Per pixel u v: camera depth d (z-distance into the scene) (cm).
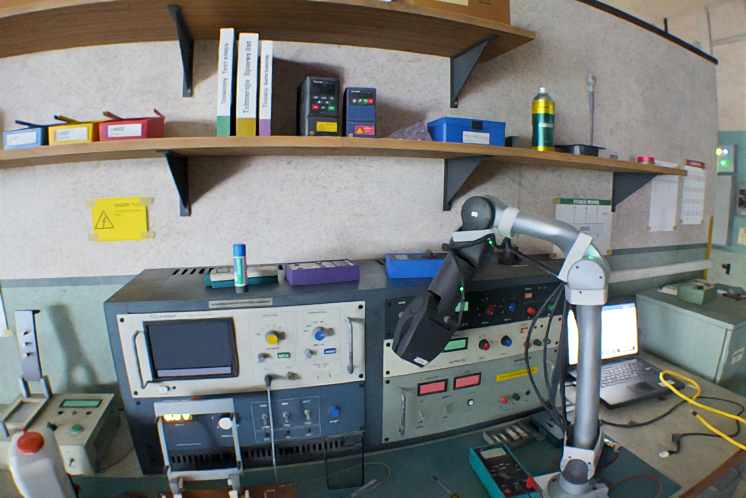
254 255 99.7
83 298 87.0
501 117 114.8
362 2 72.4
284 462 78.9
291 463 79.4
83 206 83.9
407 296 81.1
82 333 88.0
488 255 73.4
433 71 106.0
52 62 74.7
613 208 134.5
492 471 72.2
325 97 80.0
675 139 142.7
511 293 88.7
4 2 51.1
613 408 96.8
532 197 122.7
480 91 111.3
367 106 84.5
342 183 103.7
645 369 114.6
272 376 74.7
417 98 105.9
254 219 98.2
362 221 107.0
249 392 73.8
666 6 298.7
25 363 75.0
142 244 90.3
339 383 79.4
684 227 152.9
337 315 76.8
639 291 145.8
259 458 76.6
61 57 75.3
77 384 89.0
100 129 64.9
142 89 84.0
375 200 107.2
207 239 95.3
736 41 254.5
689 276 160.2
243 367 72.7
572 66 120.2
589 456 59.0
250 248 99.1
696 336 115.9
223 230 96.2
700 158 150.8
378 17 78.6
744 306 118.6
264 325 72.7
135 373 66.2
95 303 88.2
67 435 65.7
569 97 121.6
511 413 95.6
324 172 101.8
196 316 68.5
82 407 76.9
